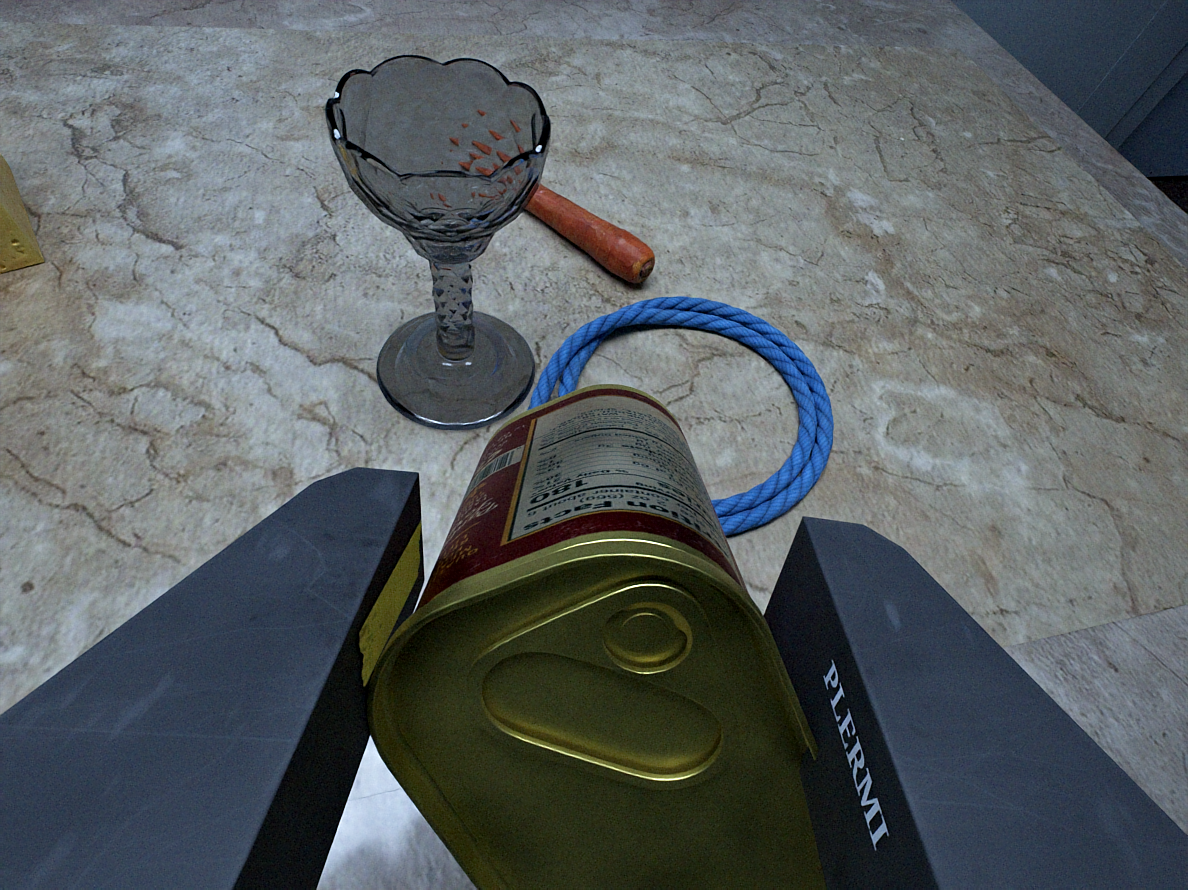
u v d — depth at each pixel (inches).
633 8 25.13
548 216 16.54
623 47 23.19
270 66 19.60
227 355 13.44
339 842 9.07
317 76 19.63
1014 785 2.66
